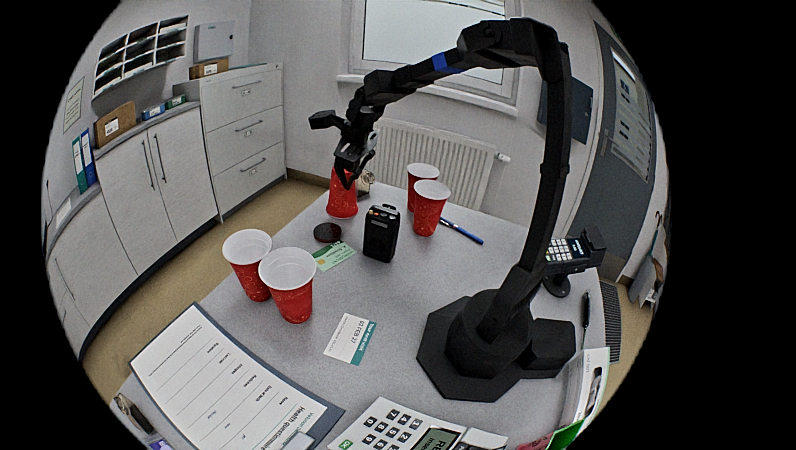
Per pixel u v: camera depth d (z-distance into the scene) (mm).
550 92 167
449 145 1516
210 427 203
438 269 507
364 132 497
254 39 1788
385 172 1805
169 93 1364
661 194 559
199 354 308
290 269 397
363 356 351
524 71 1119
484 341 282
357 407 279
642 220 882
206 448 162
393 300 443
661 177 509
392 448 190
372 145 531
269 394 279
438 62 278
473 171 1513
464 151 1489
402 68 336
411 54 1516
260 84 1678
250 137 1790
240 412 243
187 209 1433
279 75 1812
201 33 1284
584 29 623
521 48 154
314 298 439
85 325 560
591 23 504
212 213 1650
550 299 420
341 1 1360
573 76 928
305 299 360
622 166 929
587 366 211
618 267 1183
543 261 251
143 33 791
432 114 1553
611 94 760
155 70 1146
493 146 1426
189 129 1271
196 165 1412
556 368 268
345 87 1716
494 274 493
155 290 1181
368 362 343
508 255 541
